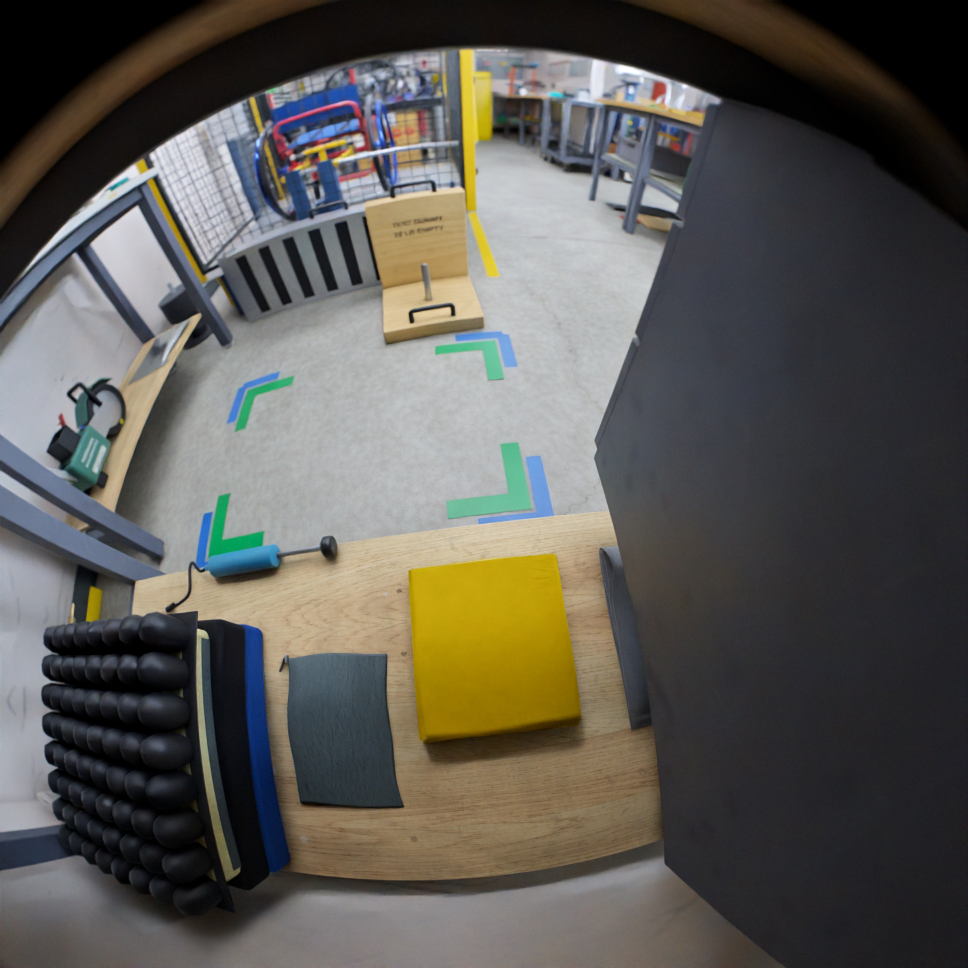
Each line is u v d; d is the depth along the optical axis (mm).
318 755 463
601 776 473
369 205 736
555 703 470
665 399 262
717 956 191
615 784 468
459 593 516
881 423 83
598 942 284
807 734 142
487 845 442
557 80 1657
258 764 428
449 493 863
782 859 138
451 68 550
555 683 479
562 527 588
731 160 83
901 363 62
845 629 121
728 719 224
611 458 404
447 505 852
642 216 1540
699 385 212
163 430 978
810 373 115
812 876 108
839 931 67
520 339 1041
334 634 535
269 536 833
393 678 517
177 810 265
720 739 233
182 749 295
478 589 518
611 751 484
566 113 1318
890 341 63
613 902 367
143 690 331
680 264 180
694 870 245
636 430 327
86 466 558
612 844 438
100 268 453
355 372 1002
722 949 198
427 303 1039
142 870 212
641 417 311
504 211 1481
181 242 688
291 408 964
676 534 287
